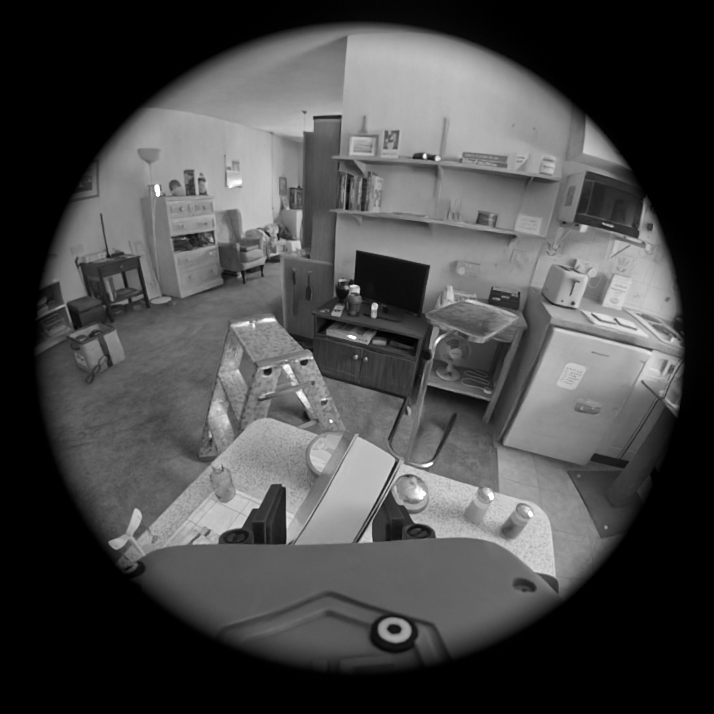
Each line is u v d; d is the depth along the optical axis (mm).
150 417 1682
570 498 1384
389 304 1950
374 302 2020
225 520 506
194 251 3550
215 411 1347
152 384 1969
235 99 2889
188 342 2552
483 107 1462
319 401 1168
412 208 1857
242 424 996
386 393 2105
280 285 4275
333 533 112
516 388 1621
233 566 57
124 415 1665
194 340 2594
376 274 1928
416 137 1660
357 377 2075
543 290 1595
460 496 596
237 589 50
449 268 1942
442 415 1946
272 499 118
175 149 3303
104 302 2735
